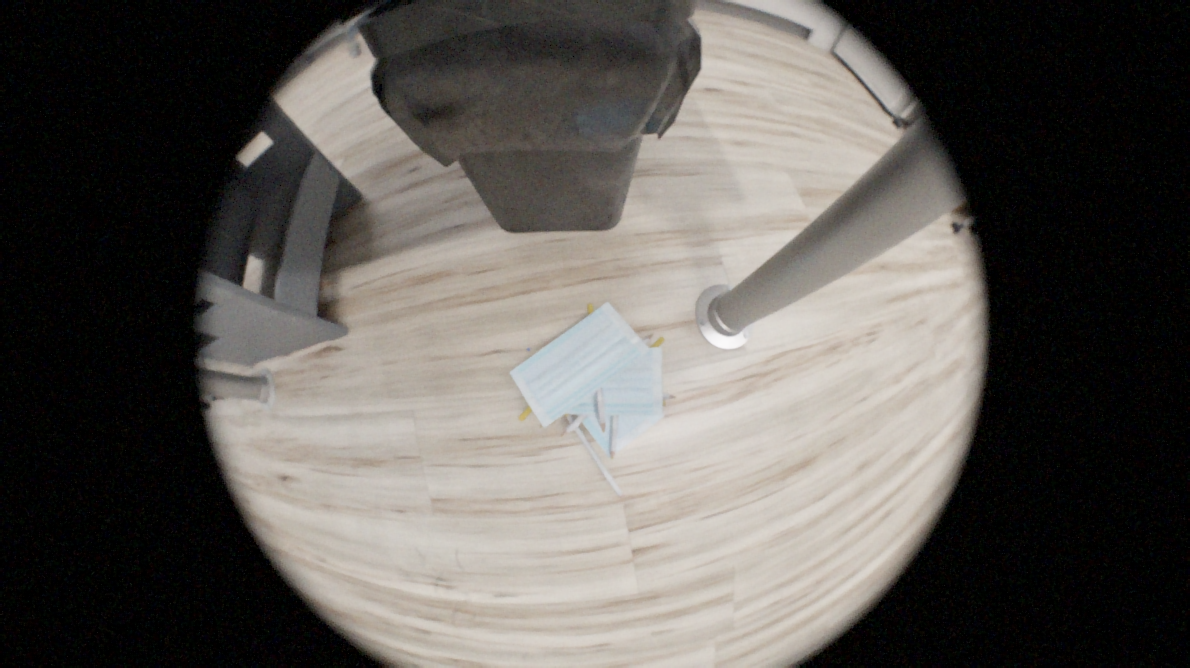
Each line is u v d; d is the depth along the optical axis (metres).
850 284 0.502
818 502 0.408
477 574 0.388
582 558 0.401
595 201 0.415
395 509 0.410
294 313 0.326
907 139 0.086
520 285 0.496
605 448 0.406
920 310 0.492
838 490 0.411
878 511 0.388
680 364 0.469
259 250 0.487
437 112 0.197
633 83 0.186
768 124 0.598
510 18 0.126
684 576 0.389
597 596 0.382
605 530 0.413
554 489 0.429
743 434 0.444
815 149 0.587
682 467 0.435
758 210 0.532
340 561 0.367
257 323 0.289
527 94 0.195
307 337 0.418
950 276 0.521
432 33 0.123
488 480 0.430
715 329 0.471
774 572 0.379
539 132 0.245
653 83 0.179
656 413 0.389
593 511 0.421
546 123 0.234
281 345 0.409
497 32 0.138
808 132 0.603
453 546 0.400
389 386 0.459
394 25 0.104
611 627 0.364
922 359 0.463
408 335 0.479
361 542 0.386
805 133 0.601
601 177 0.357
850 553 0.370
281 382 0.453
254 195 0.332
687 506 0.420
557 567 0.397
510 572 0.392
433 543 0.399
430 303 0.491
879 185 0.123
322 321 0.399
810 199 0.545
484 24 0.127
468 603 0.371
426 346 0.475
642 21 0.135
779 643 0.321
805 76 0.694
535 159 0.318
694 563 0.395
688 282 0.498
